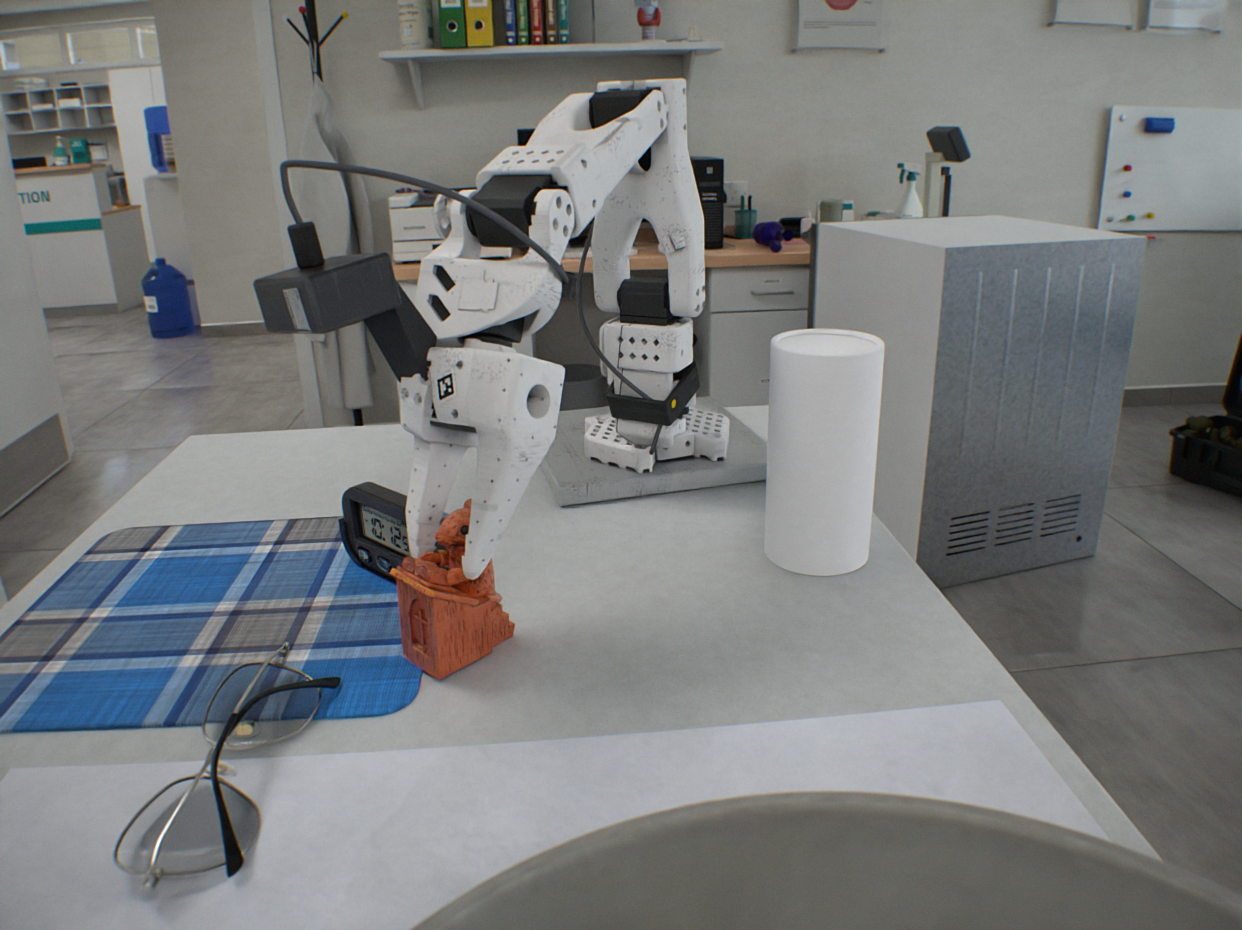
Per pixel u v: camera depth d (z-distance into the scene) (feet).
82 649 1.397
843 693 1.263
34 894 0.925
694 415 2.172
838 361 1.453
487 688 1.298
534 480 2.063
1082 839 0.644
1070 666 6.277
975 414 6.891
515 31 9.439
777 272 9.314
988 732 1.166
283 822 1.040
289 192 1.143
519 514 1.884
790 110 10.231
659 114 1.582
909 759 1.123
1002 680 1.277
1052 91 10.386
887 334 7.166
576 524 1.830
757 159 10.396
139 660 1.366
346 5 9.431
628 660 1.359
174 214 17.876
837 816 0.699
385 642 1.410
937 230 7.311
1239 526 8.314
